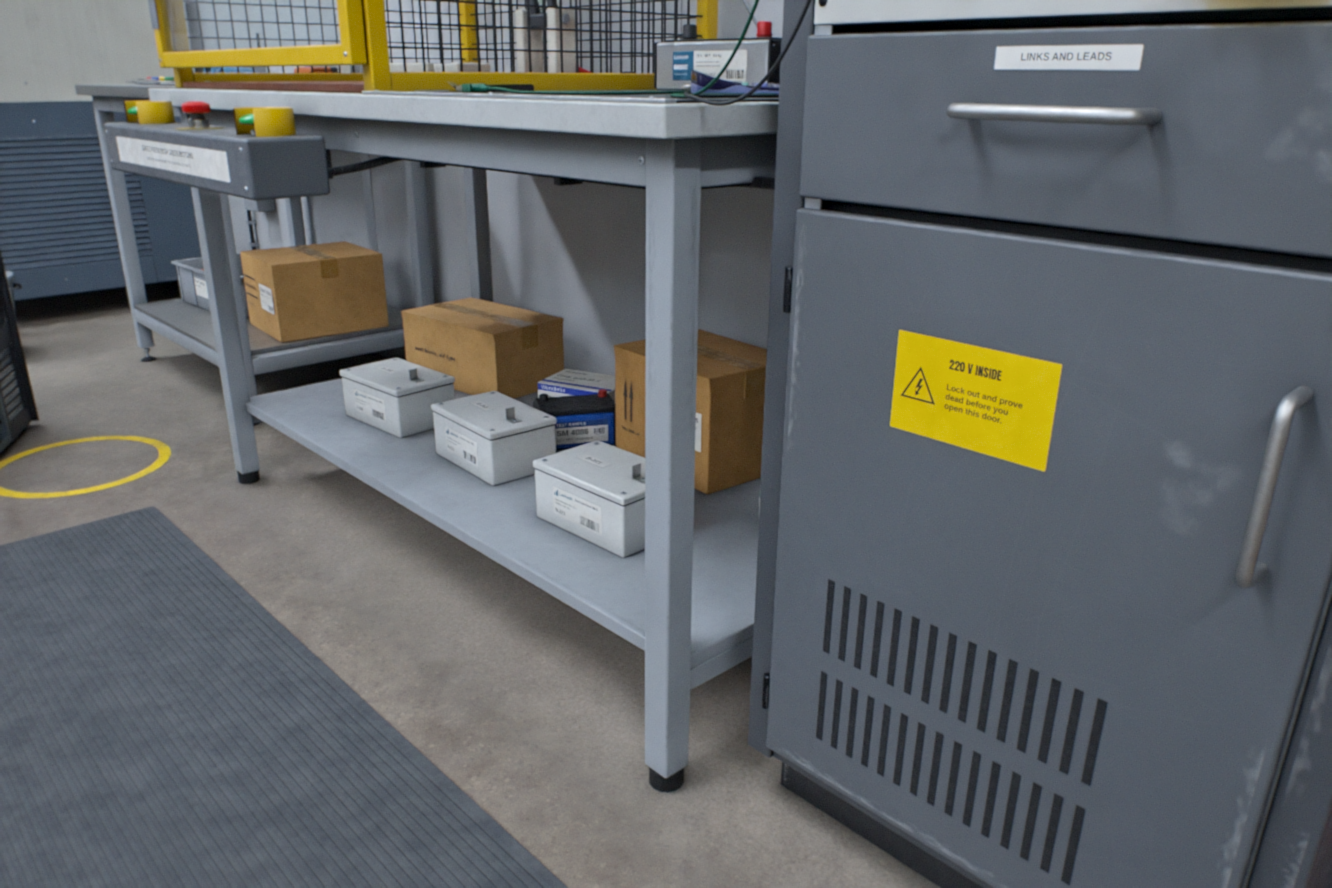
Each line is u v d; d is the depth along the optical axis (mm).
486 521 1519
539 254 2365
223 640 1522
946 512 879
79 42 3288
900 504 914
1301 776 719
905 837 1039
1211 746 751
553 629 1566
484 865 1091
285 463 2228
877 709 997
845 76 851
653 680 1163
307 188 1356
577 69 1538
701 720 1347
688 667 1165
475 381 2092
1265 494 642
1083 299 741
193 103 1506
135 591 1662
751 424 1635
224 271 1959
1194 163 666
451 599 1654
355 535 1882
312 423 1941
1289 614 687
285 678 1427
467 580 1717
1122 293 719
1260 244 649
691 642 1197
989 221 831
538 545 1442
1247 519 693
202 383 2803
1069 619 814
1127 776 809
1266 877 756
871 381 905
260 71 2780
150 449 2307
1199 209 671
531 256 2391
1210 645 733
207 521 1937
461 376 2119
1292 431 658
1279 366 654
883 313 877
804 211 915
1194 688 750
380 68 1309
